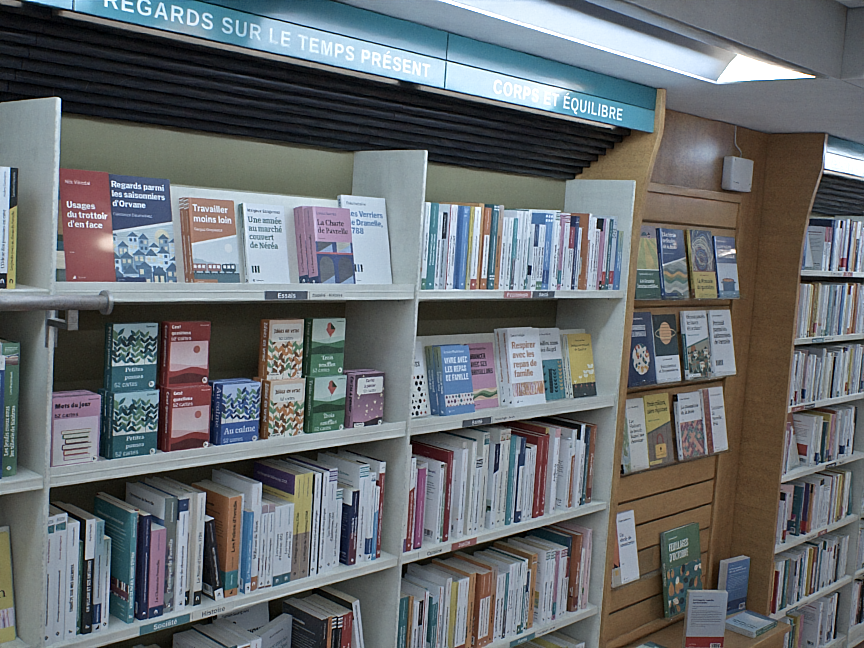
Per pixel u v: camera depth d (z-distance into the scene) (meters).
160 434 2.028
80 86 1.919
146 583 1.975
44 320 1.766
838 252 4.197
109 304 1.728
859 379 4.519
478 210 2.558
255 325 2.375
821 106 3.126
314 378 2.256
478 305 2.939
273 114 2.246
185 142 2.188
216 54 1.993
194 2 1.831
